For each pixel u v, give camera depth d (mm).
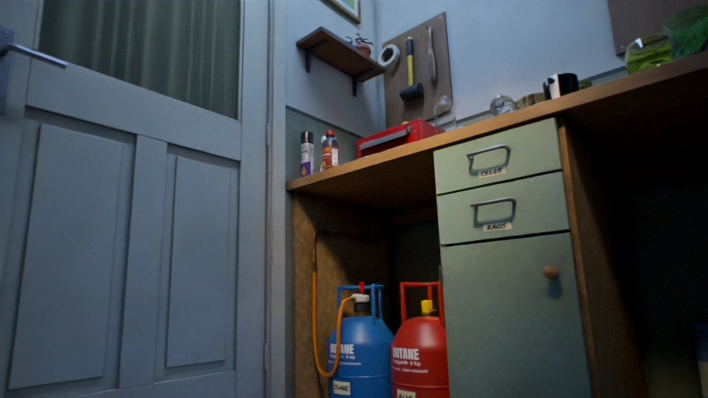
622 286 1216
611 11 1451
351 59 1844
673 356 1238
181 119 1314
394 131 1766
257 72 1576
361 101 2024
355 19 2058
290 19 1736
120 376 1080
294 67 1712
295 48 1733
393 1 2164
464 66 1834
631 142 1159
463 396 1026
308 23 1817
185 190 1296
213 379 1267
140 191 1187
